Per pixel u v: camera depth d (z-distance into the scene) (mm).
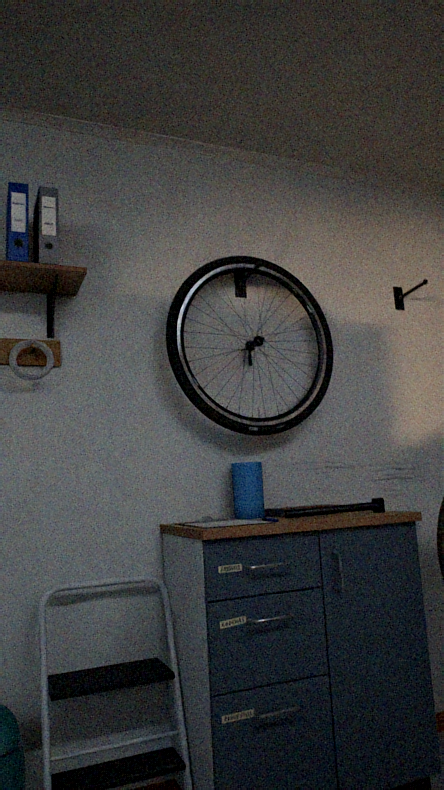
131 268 2206
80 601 1938
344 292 2561
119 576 1998
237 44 1861
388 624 1860
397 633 1867
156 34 1802
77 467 2008
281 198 2520
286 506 2280
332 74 2022
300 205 2552
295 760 1671
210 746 1612
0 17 1707
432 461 2586
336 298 2540
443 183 2821
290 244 2497
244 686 1652
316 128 2326
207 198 2382
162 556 2065
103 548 1994
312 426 2385
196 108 2164
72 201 2163
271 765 1642
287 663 1711
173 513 2107
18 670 1835
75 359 2068
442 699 2397
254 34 1823
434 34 1864
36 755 1814
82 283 2125
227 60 1928
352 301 2570
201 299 2294
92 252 2159
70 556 1950
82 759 1860
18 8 1679
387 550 1906
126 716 1931
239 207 2432
